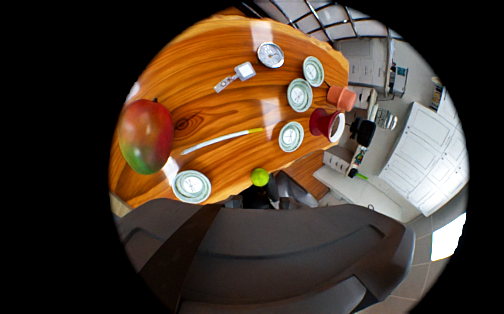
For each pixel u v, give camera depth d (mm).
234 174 232
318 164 2266
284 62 126
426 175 526
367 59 375
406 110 587
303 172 1998
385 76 383
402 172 929
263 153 259
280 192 999
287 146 288
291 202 100
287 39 78
